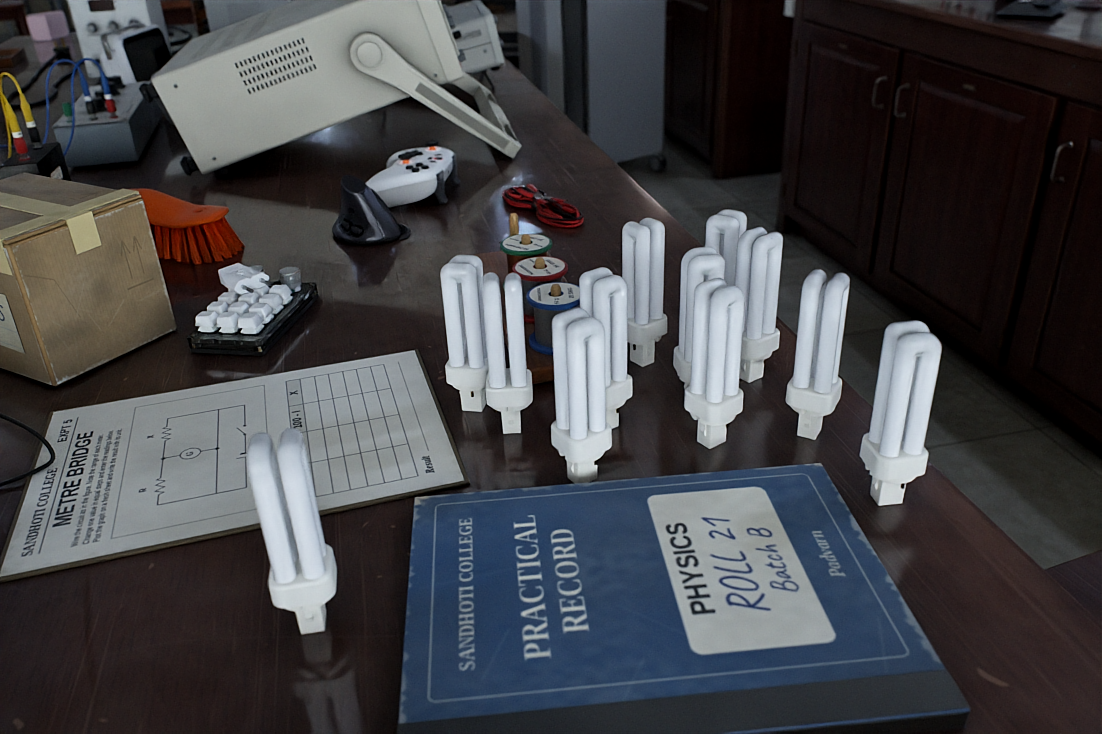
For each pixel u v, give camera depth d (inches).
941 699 17.54
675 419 27.62
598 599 20.30
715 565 21.12
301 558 19.26
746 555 21.38
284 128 50.30
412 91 49.62
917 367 21.65
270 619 20.87
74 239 29.97
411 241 41.67
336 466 25.94
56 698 19.09
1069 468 83.11
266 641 20.28
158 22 81.41
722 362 24.54
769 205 148.18
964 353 101.69
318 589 19.47
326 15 48.01
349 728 18.13
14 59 86.67
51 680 19.53
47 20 99.92
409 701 18.02
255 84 48.97
